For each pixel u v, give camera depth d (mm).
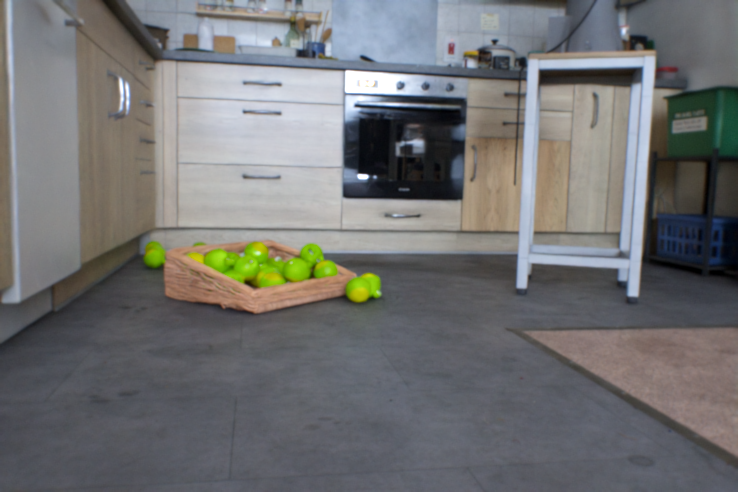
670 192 3356
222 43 3395
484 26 3669
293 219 3034
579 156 3247
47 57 1387
